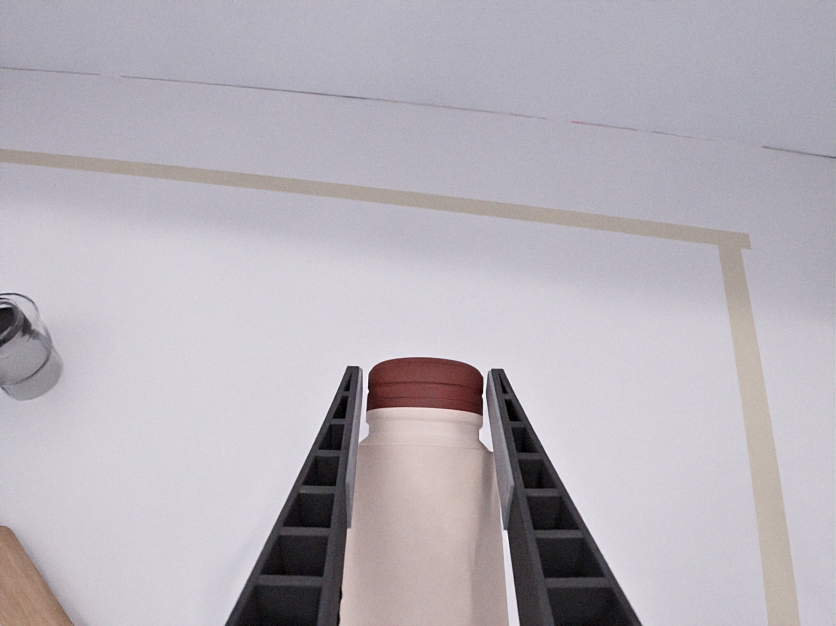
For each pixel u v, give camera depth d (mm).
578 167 786
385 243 709
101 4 835
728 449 554
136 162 800
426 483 184
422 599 173
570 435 565
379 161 795
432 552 177
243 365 612
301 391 595
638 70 769
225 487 537
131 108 872
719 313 646
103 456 554
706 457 550
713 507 522
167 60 888
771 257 693
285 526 149
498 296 662
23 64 937
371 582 177
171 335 634
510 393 197
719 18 699
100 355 620
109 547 505
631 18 721
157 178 780
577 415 577
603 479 539
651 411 578
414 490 183
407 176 777
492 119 846
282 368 610
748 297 658
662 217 732
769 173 780
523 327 638
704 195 755
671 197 753
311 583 132
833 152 796
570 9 728
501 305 655
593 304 655
